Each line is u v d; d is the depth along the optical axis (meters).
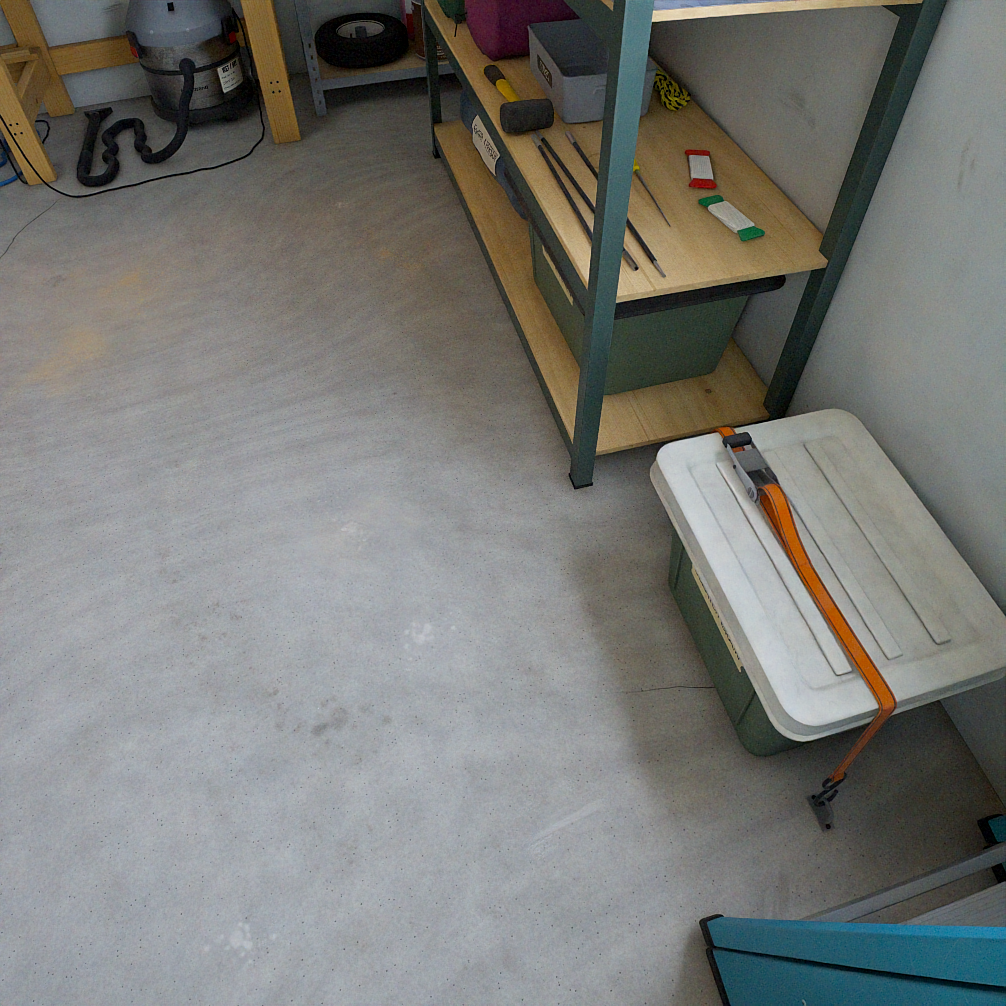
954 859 1.072
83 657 1.289
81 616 1.339
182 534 1.452
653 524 1.460
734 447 1.138
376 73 2.491
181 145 2.437
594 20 0.910
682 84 1.627
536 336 1.655
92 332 1.838
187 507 1.493
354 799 1.141
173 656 1.290
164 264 2.012
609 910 1.042
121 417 1.652
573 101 1.464
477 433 1.611
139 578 1.390
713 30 1.453
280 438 1.607
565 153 1.430
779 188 1.367
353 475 1.541
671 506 1.125
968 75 0.905
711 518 1.073
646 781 1.155
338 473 1.545
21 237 2.115
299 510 1.487
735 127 1.462
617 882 1.065
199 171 2.325
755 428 1.181
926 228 1.040
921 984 0.543
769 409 1.499
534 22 1.629
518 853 1.091
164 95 2.382
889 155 1.076
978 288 0.973
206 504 1.498
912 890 0.816
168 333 1.830
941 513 1.138
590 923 1.032
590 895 1.054
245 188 2.253
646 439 1.463
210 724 1.215
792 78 1.252
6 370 1.756
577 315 1.478
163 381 1.722
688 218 1.287
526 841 1.101
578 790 1.147
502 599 1.359
